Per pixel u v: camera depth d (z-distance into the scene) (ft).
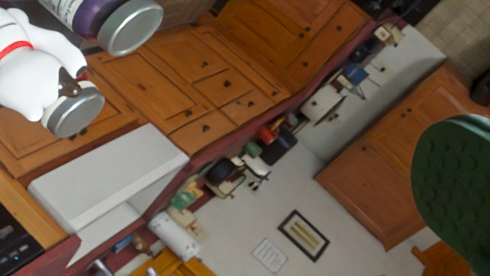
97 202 5.775
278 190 11.182
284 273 9.659
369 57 9.713
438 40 9.911
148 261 8.170
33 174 5.750
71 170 5.869
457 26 9.531
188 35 9.464
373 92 11.353
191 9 9.895
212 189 9.711
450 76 9.239
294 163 12.166
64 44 1.257
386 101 11.286
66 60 1.257
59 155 6.068
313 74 9.880
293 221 10.718
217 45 9.811
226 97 8.713
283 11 9.467
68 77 1.183
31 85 1.117
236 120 8.419
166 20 9.499
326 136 12.570
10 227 4.902
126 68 7.820
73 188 5.722
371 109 11.584
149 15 1.293
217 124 8.078
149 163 6.605
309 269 10.087
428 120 9.880
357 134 12.090
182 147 7.306
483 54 9.509
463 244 0.301
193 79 8.559
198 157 7.233
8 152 5.671
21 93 1.111
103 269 7.361
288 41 9.749
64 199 5.561
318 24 9.235
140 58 8.182
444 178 0.313
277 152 10.222
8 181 5.509
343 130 12.241
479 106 9.188
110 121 6.883
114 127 6.849
